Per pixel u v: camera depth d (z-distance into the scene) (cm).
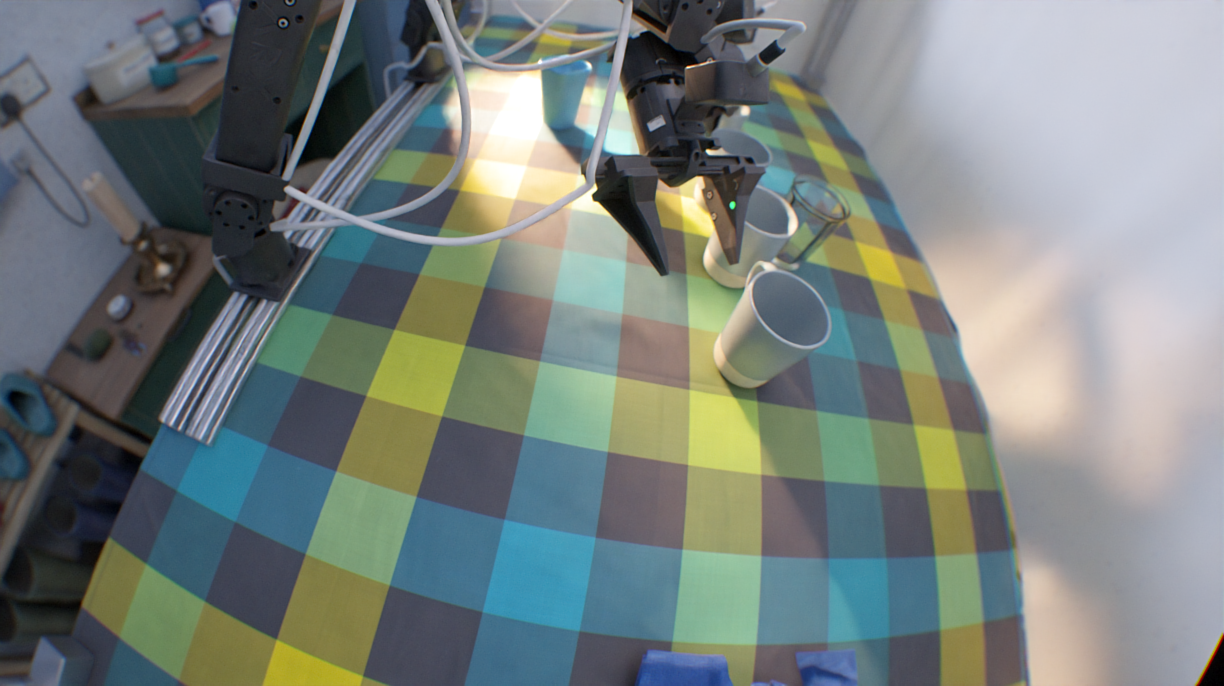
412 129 58.6
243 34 19.7
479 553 27.0
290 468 29.7
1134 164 15.2
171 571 23.4
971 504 26.7
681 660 19.9
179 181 89.9
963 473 28.8
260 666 20.5
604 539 27.8
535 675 22.0
